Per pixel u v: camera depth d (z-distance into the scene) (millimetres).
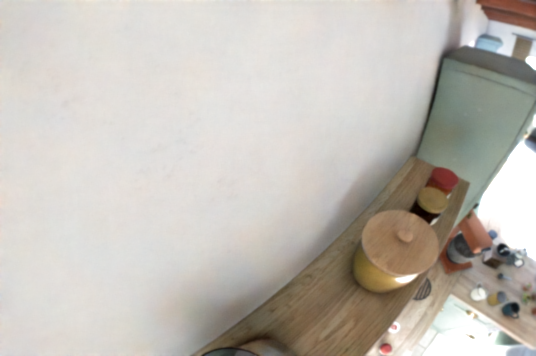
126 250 152
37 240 98
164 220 164
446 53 503
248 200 221
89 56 76
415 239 301
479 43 1202
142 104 109
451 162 626
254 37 128
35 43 55
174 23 93
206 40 110
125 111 105
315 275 428
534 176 2123
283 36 141
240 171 192
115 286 160
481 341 939
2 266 83
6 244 82
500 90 364
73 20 61
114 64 87
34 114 72
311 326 350
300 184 273
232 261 266
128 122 109
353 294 380
